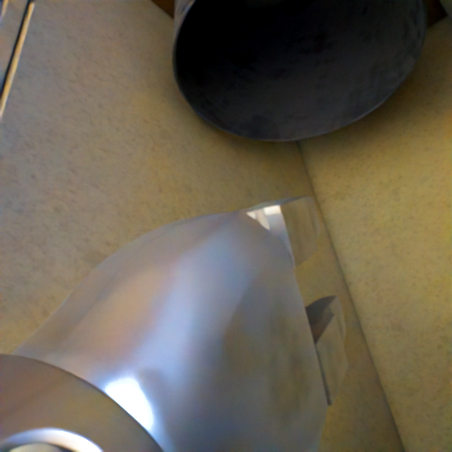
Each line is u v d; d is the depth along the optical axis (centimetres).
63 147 40.4
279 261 12.8
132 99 53.6
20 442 5.5
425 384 57.7
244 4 76.9
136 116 52.2
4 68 42.0
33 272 31.3
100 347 7.9
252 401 9.6
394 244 69.0
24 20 48.5
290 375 11.7
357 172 79.6
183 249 10.1
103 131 46.0
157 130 54.0
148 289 9.1
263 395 10.1
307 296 59.1
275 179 73.0
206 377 8.4
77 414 6.0
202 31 68.5
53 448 7.6
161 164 50.6
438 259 63.8
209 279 9.8
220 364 8.8
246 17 77.9
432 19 83.5
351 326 64.0
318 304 21.4
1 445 5.3
